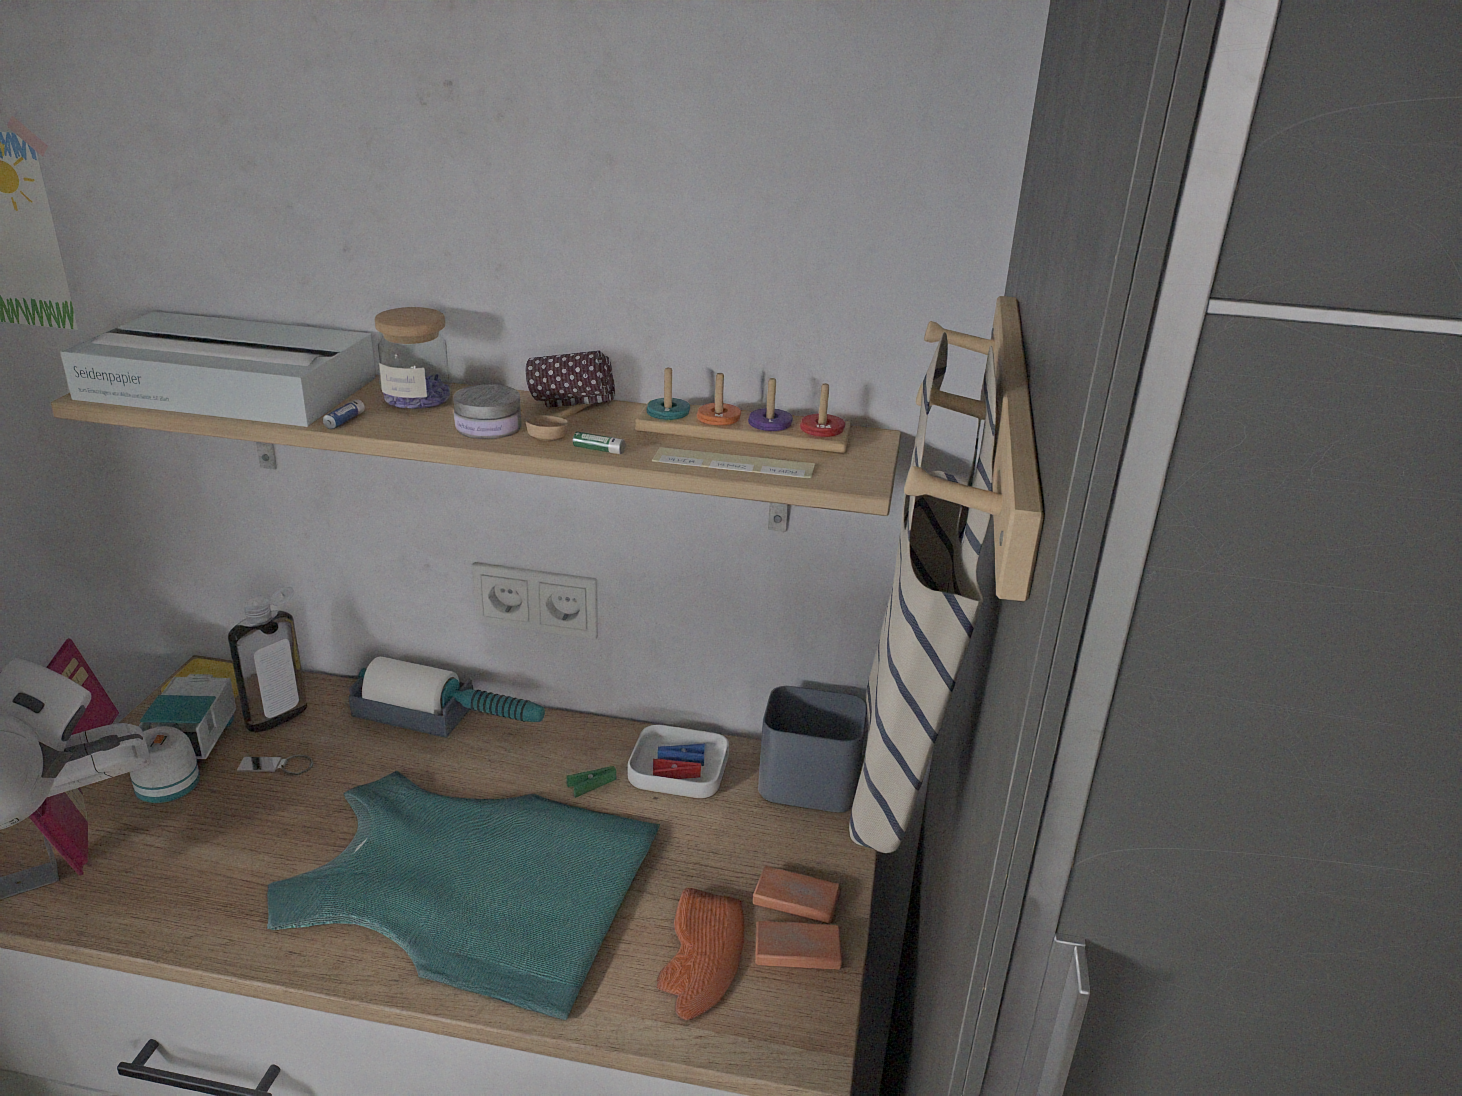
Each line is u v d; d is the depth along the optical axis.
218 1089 1.063
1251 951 0.595
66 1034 1.132
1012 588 0.572
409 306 1.208
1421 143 0.413
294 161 1.159
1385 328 0.442
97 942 1.064
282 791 1.259
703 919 1.102
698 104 1.059
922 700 0.736
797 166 1.068
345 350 1.169
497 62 1.076
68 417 1.150
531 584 1.332
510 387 1.136
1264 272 0.443
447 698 1.360
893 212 1.070
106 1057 1.137
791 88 1.037
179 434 1.340
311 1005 1.030
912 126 1.032
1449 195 0.419
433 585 1.370
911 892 1.418
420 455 1.091
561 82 1.074
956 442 1.162
